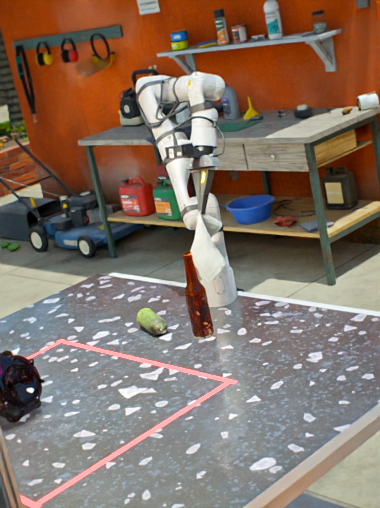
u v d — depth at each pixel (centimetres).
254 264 585.0
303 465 189.8
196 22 616.3
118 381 245.1
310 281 536.4
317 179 505.9
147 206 630.8
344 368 226.0
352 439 202.2
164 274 601.8
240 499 181.0
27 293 621.3
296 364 233.4
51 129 770.4
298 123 535.2
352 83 546.3
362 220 536.4
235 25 593.7
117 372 250.8
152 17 643.5
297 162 508.1
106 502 189.6
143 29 653.7
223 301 282.0
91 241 664.5
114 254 657.7
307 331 251.5
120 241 697.3
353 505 320.4
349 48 539.5
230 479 188.6
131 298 305.6
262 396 220.5
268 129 536.0
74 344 276.5
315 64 560.3
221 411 217.4
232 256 609.2
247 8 582.2
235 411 216.0
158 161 681.0
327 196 556.2
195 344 258.4
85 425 224.5
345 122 515.5
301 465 189.3
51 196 803.5
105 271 633.3
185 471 195.0
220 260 260.2
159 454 204.0
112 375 249.5
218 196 645.2
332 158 520.0
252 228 555.2
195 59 628.4
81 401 237.9
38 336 289.1
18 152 953.2
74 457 210.4
